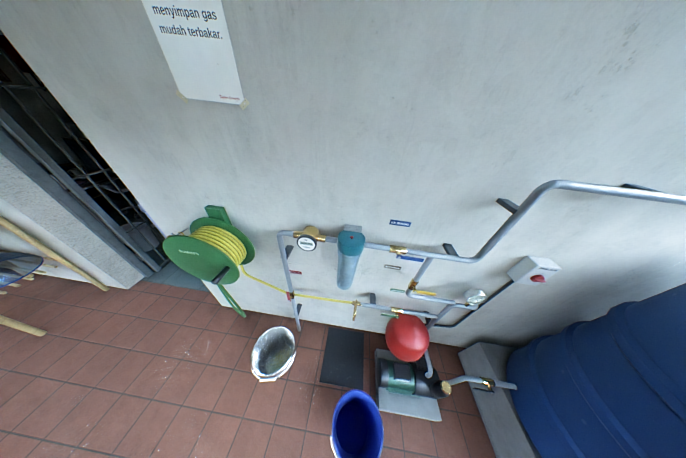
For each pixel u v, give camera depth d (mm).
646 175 471
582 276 734
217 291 1296
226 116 512
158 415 942
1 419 883
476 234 667
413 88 418
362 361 1230
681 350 491
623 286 741
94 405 950
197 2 373
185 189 709
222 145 570
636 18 317
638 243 603
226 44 410
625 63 352
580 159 467
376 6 346
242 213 754
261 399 1030
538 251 680
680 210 517
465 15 339
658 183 480
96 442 854
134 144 609
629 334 599
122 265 1439
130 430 893
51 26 432
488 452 946
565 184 425
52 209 1063
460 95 416
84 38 438
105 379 1036
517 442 844
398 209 640
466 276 829
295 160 571
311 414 999
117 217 2277
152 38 421
